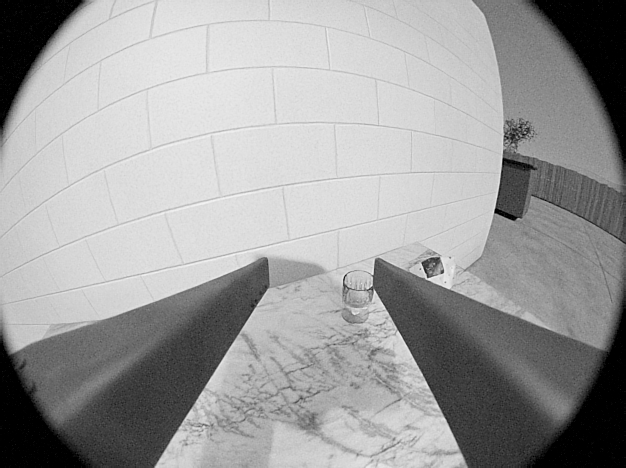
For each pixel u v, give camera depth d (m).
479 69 0.709
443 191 0.946
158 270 0.558
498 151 1.135
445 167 0.882
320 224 0.729
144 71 0.296
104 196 0.389
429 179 0.863
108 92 0.263
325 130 0.594
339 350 0.391
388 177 0.760
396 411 0.234
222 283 0.066
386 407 0.247
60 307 0.359
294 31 0.404
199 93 0.409
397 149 0.723
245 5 0.302
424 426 0.188
